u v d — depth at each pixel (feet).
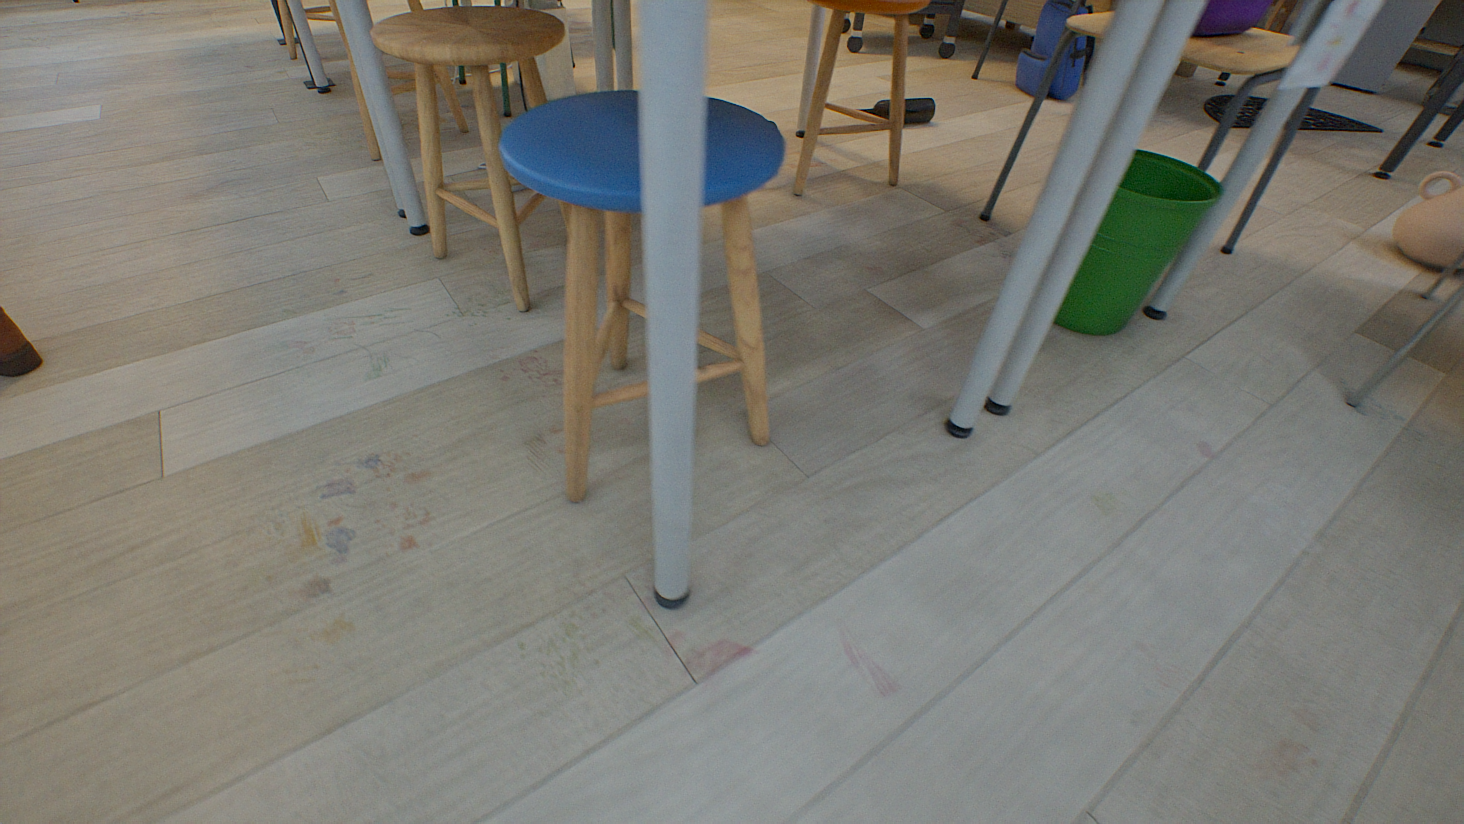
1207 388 3.661
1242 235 5.227
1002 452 3.201
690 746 2.115
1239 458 3.238
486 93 3.225
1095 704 2.265
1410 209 5.002
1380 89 9.323
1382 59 8.796
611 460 3.054
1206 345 3.991
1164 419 3.441
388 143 4.139
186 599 2.418
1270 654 2.430
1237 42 3.849
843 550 2.726
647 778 2.036
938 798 2.022
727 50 8.879
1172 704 2.273
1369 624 2.542
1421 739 2.200
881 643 2.415
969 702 2.258
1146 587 2.640
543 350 3.659
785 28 10.095
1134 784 2.069
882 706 2.237
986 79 8.407
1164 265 3.653
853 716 2.208
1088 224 2.642
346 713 2.139
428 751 2.064
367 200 4.996
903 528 2.824
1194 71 9.139
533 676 2.267
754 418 3.026
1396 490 3.113
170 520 2.684
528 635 2.381
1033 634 2.464
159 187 5.057
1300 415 3.517
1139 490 3.045
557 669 2.290
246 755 2.024
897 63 4.929
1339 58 2.515
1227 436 3.360
